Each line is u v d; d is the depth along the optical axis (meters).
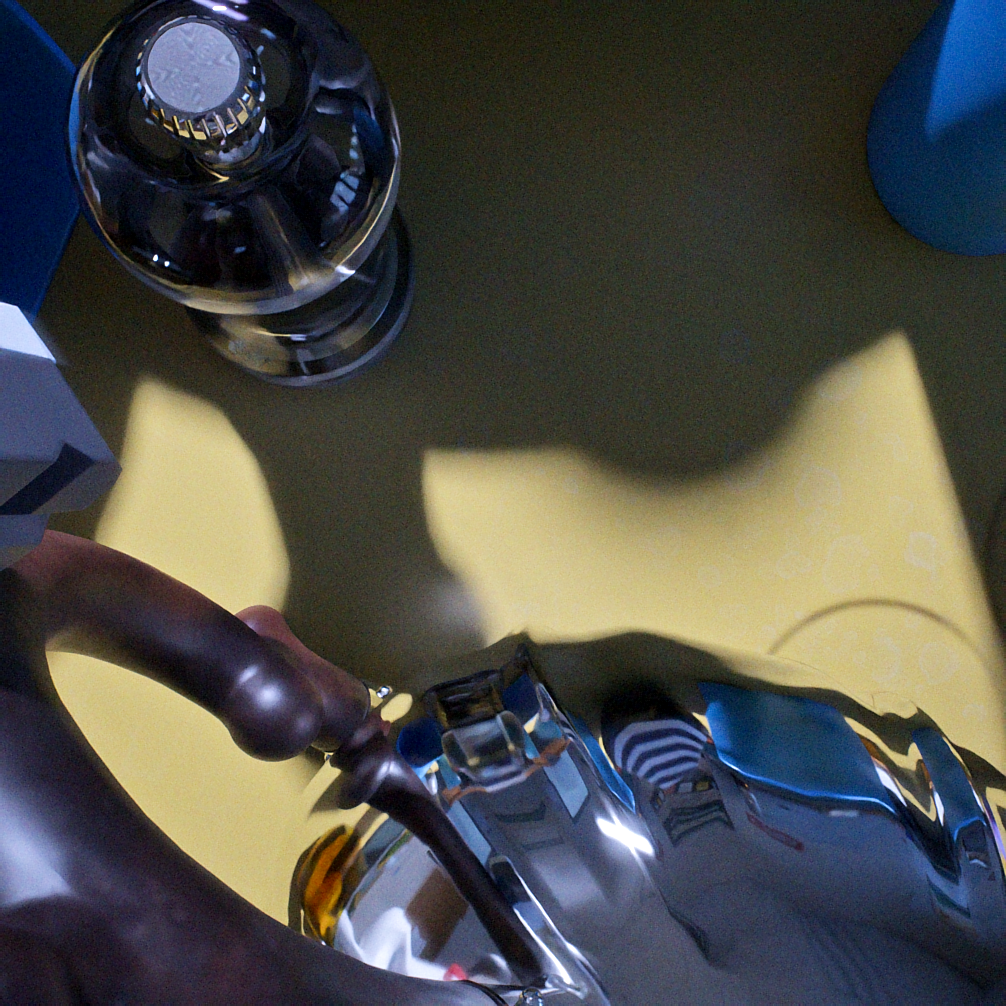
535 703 0.120
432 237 0.215
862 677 0.217
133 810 0.063
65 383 0.071
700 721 0.117
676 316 0.217
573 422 0.215
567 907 0.102
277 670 0.133
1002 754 0.219
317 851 0.122
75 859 0.057
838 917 0.100
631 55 0.218
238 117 0.115
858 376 0.219
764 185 0.219
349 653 0.211
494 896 0.105
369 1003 0.065
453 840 0.110
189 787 0.209
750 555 0.217
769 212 0.219
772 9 0.220
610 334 0.216
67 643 0.111
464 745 0.119
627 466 0.216
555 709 0.118
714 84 0.219
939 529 0.219
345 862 0.117
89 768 0.064
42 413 0.066
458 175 0.215
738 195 0.219
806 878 0.103
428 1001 0.071
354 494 0.212
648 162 0.218
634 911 0.100
